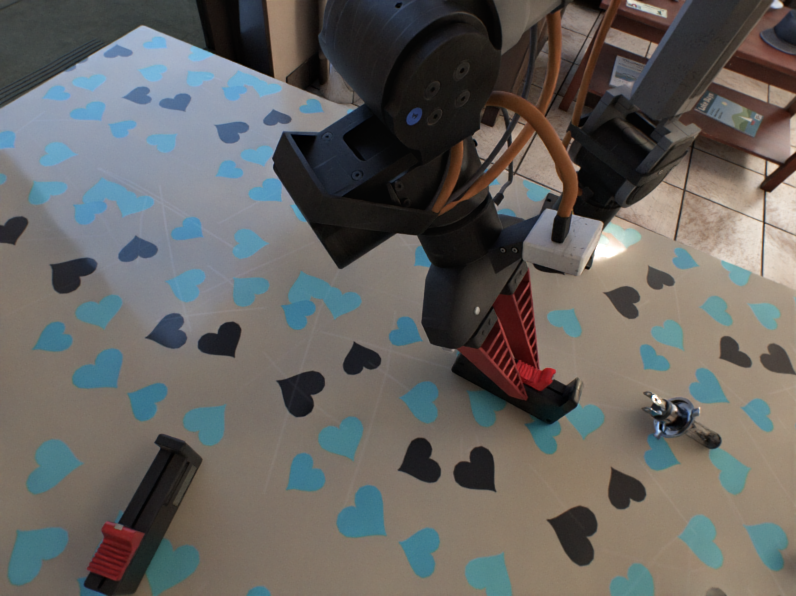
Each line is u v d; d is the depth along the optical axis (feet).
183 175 1.796
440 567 1.173
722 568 1.247
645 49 8.162
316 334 1.489
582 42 8.038
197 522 1.167
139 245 1.598
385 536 1.197
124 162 1.798
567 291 1.701
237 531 1.166
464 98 0.678
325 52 0.733
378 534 1.198
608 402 1.476
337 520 1.205
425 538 1.205
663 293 1.749
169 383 1.350
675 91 1.208
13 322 1.397
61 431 1.247
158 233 1.634
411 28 0.580
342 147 0.801
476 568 1.181
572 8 8.697
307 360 1.437
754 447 1.449
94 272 1.521
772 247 5.763
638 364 1.566
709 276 1.824
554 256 0.854
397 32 0.589
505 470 1.323
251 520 1.183
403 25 0.586
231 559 1.132
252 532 1.169
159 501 1.073
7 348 1.352
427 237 0.978
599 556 1.229
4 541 1.101
